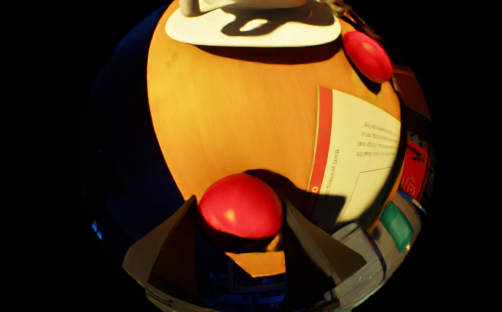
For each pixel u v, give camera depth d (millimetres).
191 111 90
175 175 108
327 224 143
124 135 904
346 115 93
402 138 111
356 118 95
